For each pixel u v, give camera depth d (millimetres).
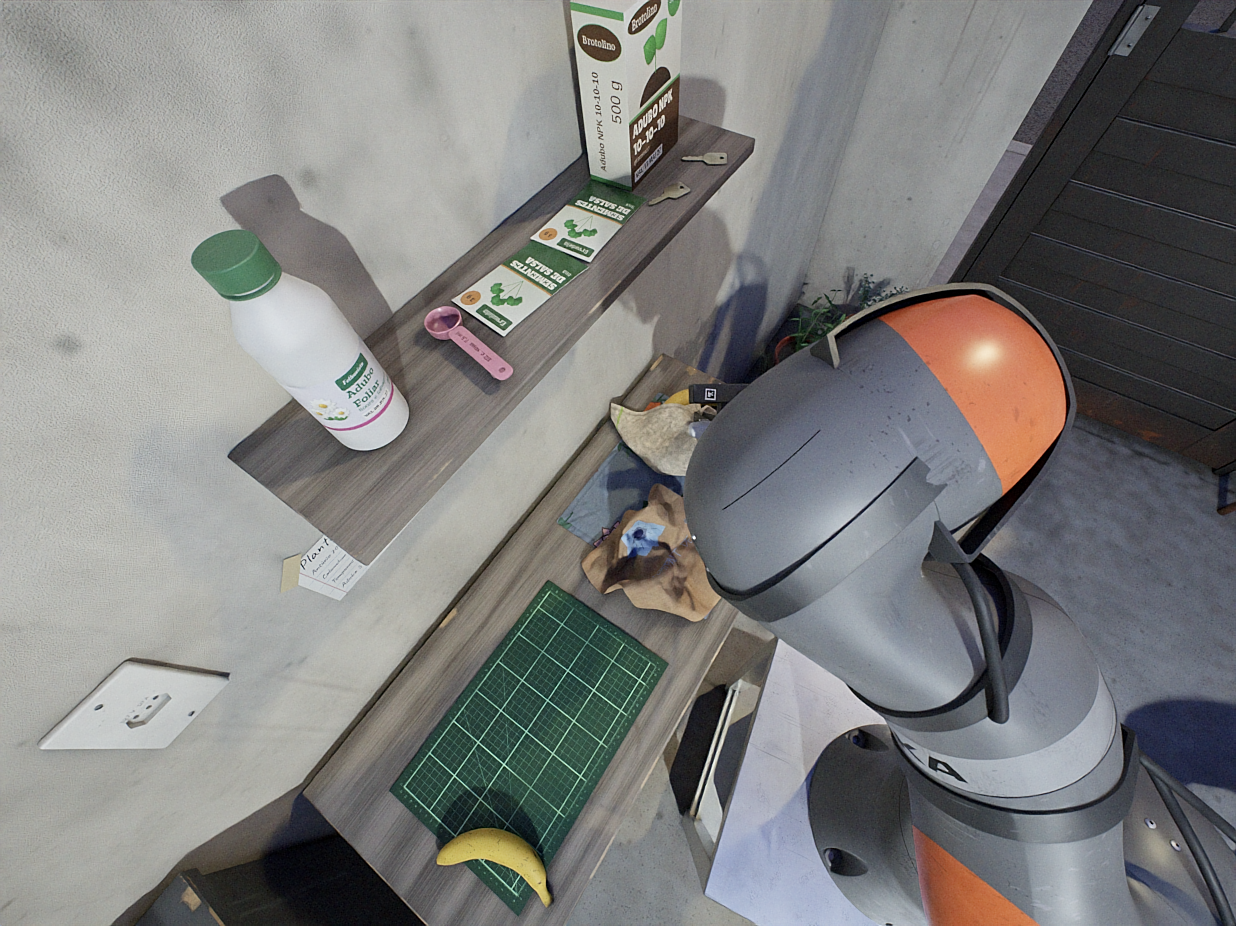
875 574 261
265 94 328
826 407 251
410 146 425
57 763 423
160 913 572
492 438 736
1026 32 1241
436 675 796
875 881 608
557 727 753
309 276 406
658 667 788
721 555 277
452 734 753
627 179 557
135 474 369
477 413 427
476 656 808
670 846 1322
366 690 774
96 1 254
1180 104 1198
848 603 267
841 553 253
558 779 720
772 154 1134
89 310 306
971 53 1325
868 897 637
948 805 332
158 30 276
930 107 1458
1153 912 332
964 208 1601
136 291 321
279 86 332
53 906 486
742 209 1140
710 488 275
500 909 655
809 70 1082
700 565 850
